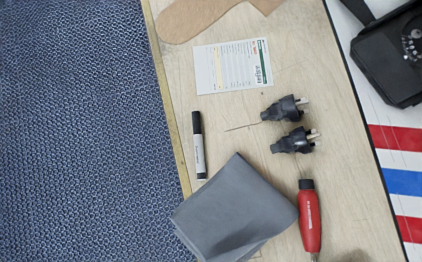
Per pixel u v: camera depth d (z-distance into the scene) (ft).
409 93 1.373
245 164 1.608
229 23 1.890
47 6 5.597
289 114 1.598
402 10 1.445
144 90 5.012
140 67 5.113
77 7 5.498
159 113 4.912
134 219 4.584
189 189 1.705
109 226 4.623
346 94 1.715
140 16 5.319
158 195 4.637
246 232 1.580
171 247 4.455
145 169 4.726
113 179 4.769
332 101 1.715
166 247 4.496
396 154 1.379
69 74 5.270
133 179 4.733
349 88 1.720
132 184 4.702
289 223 1.488
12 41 5.524
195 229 1.638
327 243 1.566
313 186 1.553
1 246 4.730
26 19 5.569
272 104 1.679
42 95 5.216
